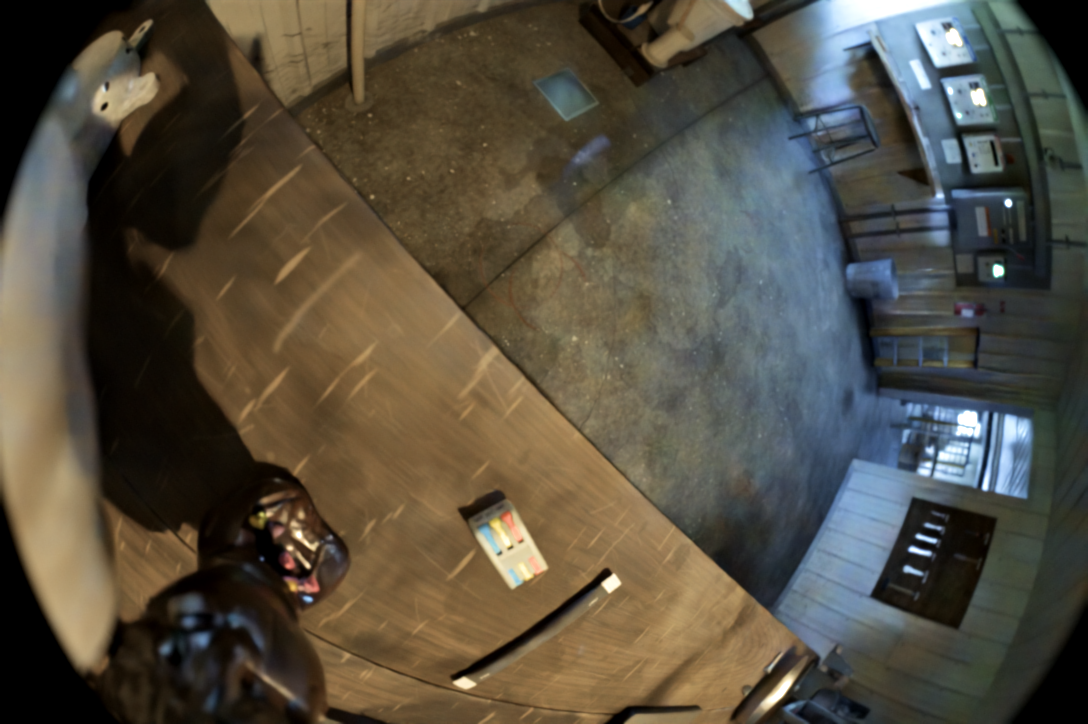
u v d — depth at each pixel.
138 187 0.055
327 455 0.108
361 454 0.114
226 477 0.088
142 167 0.054
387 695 0.117
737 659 0.288
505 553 0.128
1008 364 1.423
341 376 0.109
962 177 1.097
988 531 1.132
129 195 0.053
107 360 0.056
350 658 0.109
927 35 0.572
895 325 2.454
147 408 0.069
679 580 0.203
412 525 0.124
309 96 0.642
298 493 0.097
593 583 0.168
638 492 0.176
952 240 1.463
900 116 1.235
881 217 1.849
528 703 0.157
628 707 0.204
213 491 0.084
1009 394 1.497
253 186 0.085
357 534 0.113
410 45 0.765
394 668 0.119
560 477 0.153
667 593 0.199
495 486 0.139
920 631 1.140
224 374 0.087
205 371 0.083
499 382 0.137
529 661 0.154
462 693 0.138
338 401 0.109
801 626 1.972
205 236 0.078
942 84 0.774
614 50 1.087
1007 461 2.423
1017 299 1.120
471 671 0.135
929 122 1.063
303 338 0.102
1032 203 0.616
